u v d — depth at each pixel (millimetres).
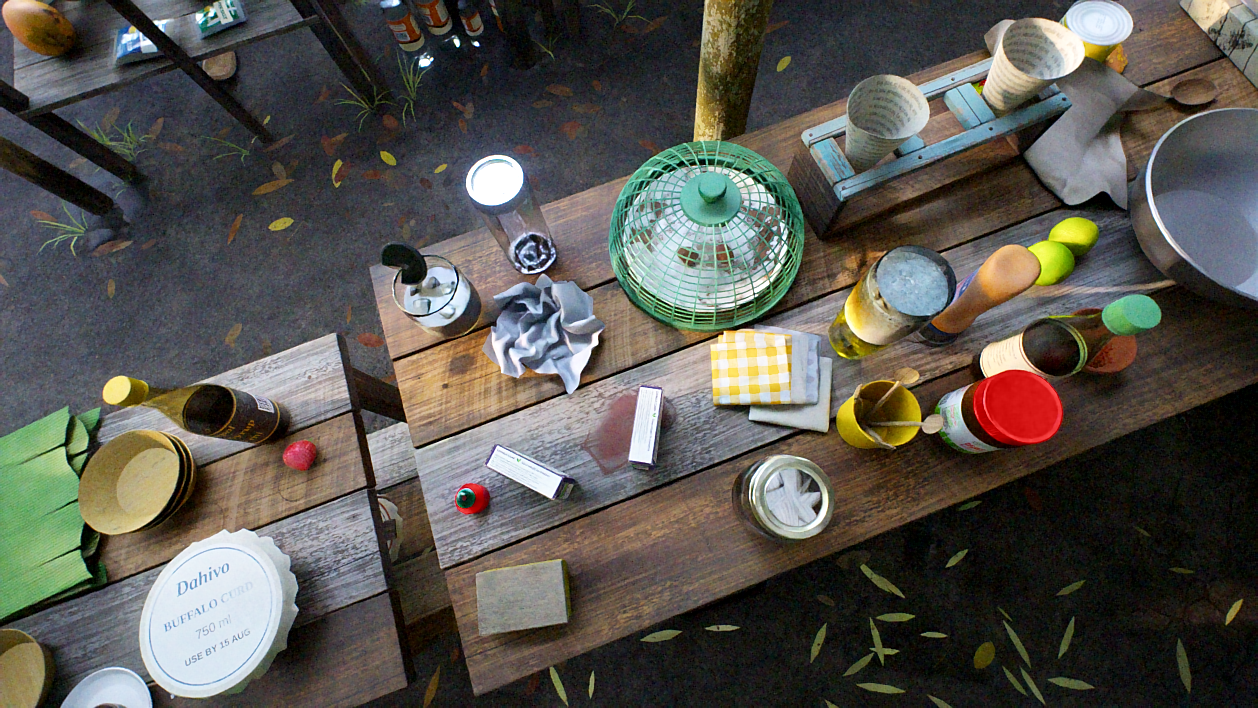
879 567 1363
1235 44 734
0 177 1889
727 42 644
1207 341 635
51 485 767
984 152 708
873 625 1324
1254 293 629
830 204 635
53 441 783
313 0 1588
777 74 1830
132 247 1772
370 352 1614
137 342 1669
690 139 1773
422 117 1862
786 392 616
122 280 1737
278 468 775
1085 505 1378
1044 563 1344
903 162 610
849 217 691
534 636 583
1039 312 657
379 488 1195
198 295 1705
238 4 1592
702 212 602
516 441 647
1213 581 1311
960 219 699
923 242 693
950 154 611
